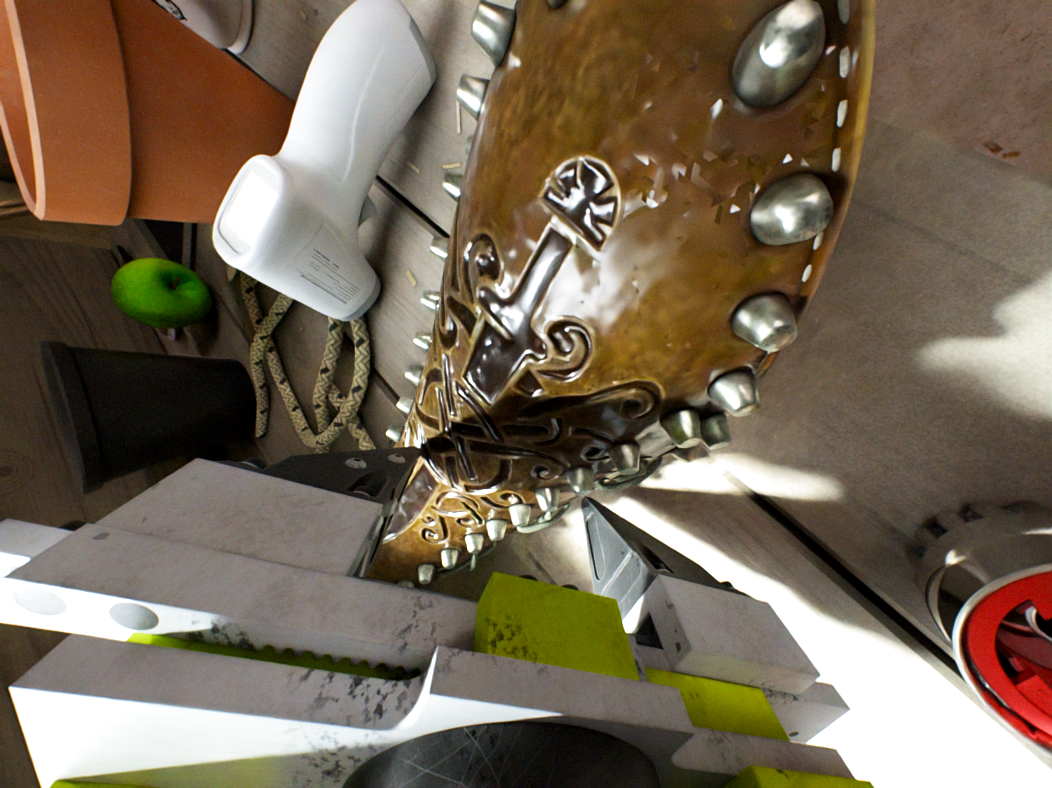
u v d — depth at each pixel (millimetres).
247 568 58
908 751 125
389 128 181
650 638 94
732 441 140
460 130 188
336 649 56
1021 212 93
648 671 79
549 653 55
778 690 89
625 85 51
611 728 51
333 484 87
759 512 140
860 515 122
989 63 606
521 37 65
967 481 106
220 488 70
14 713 270
